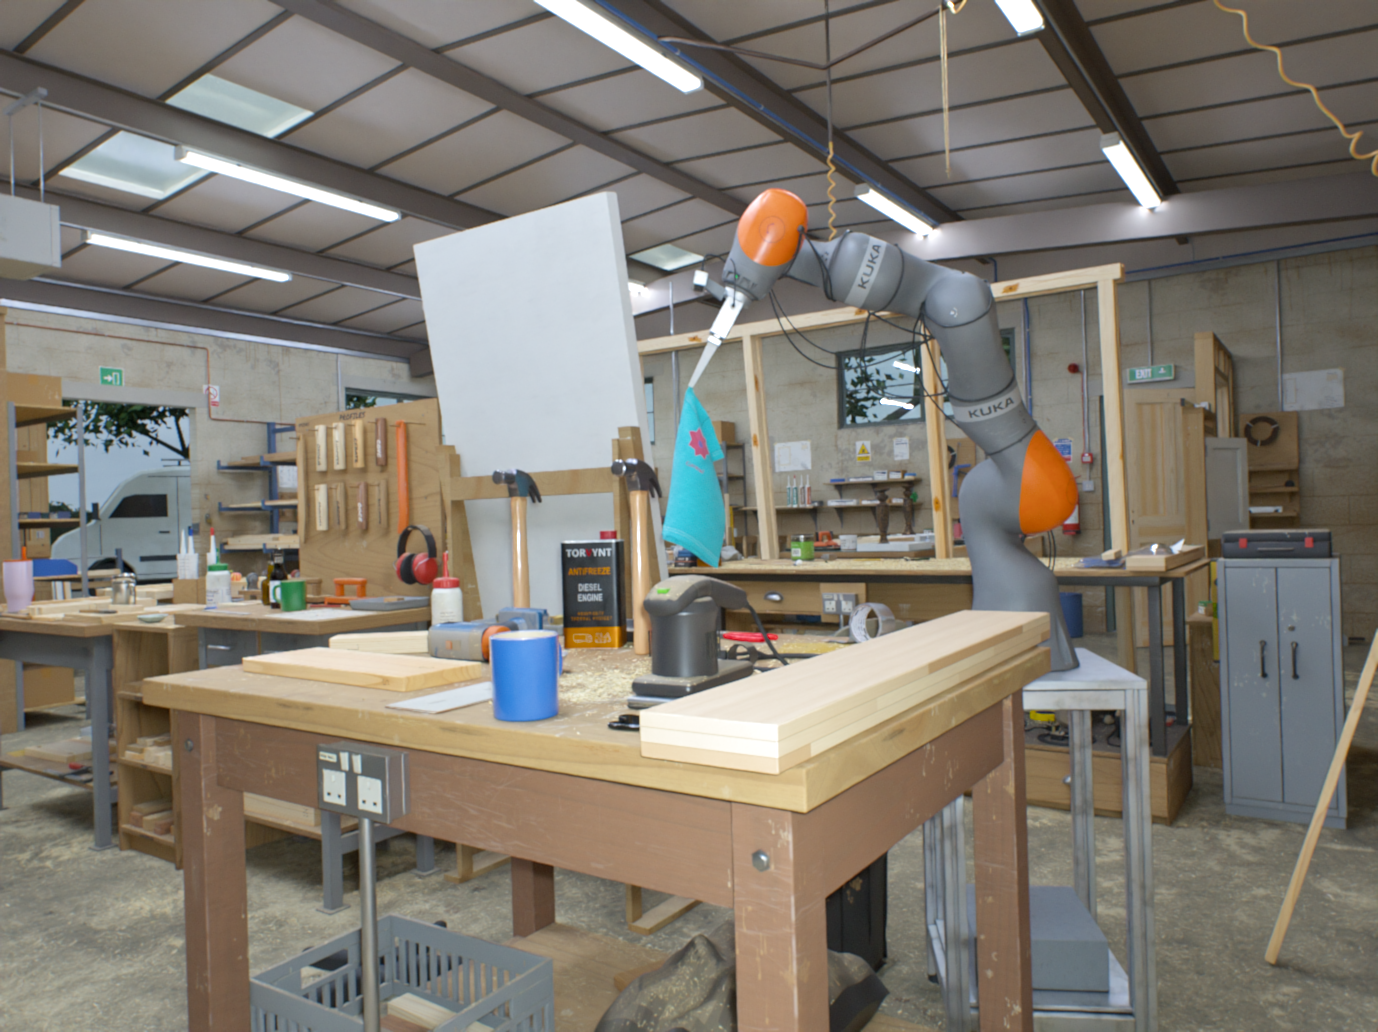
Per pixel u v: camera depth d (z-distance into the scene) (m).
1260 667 3.351
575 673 1.453
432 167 6.735
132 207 6.931
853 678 1.076
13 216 4.729
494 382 2.885
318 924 2.713
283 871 3.143
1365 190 6.035
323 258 8.235
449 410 3.014
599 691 1.277
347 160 6.501
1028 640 1.561
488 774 1.177
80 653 3.494
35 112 5.512
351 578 3.257
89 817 3.816
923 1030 1.652
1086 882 2.214
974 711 1.252
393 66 5.381
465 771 1.200
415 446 3.171
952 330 1.822
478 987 1.699
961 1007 1.857
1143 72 5.212
